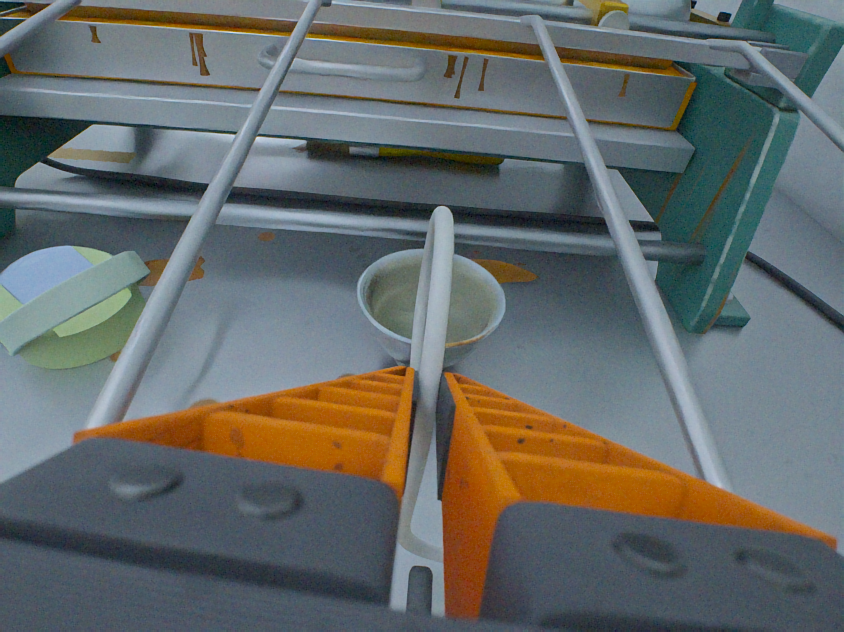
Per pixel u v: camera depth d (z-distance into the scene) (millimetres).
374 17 226
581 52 321
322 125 307
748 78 235
